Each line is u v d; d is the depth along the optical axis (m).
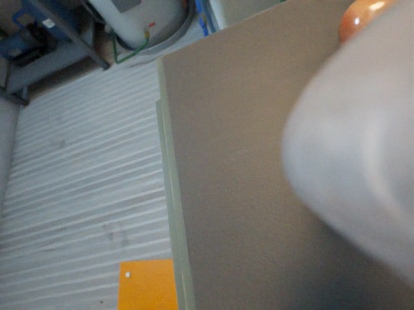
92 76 1.532
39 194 1.338
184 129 0.184
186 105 0.191
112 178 1.198
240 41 0.194
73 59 1.403
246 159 0.159
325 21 0.173
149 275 0.950
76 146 1.366
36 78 1.478
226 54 0.194
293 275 0.128
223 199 0.155
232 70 0.187
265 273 0.133
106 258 1.059
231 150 0.164
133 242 1.040
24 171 1.448
